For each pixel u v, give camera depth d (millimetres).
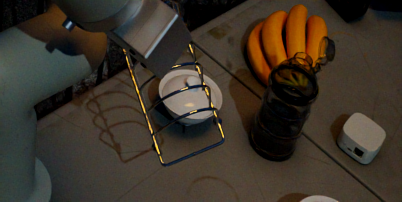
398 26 1382
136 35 562
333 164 1058
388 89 1225
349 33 1318
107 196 916
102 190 921
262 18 1281
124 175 948
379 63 1274
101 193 917
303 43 1120
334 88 1188
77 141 970
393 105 1196
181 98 998
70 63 693
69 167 934
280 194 991
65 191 904
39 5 1475
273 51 1124
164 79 1033
